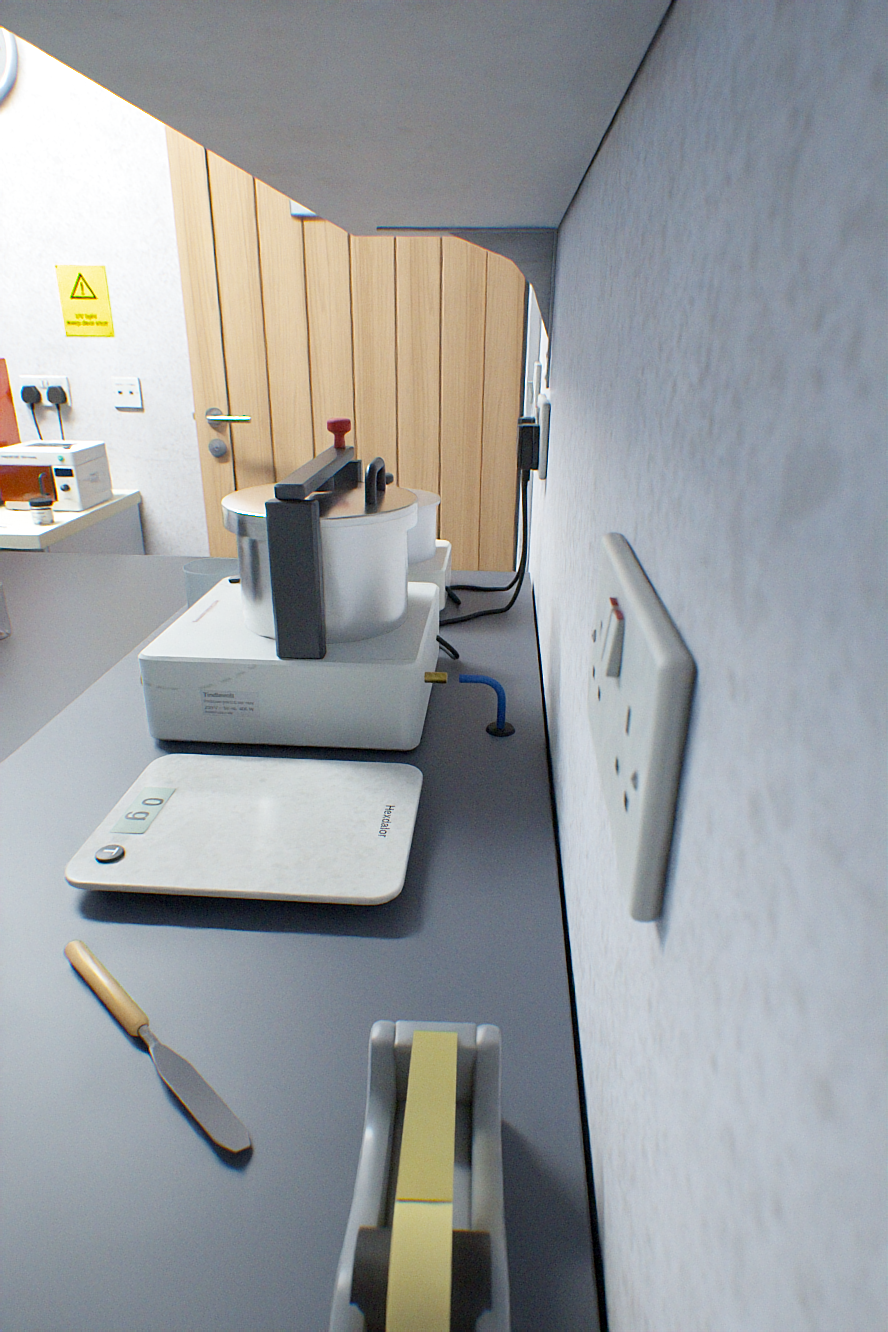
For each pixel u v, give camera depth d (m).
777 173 0.161
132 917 0.506
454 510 2.351
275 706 0.687
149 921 0.503
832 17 0.136
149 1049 0.406
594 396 0.476
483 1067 0.349
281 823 0.572
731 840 0.175
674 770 0.221
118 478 2.545
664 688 0.212
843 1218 0.115
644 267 0.316
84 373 2.428
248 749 0.708
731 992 0.171
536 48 0.312
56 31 0.299
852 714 0.119
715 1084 0.180
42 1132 0.371
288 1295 0.310
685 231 0.244
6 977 0.459
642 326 0.316
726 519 0.189
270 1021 0.432
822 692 0.130
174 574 1.766
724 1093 0.174
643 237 0.322
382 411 2.258
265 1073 0.402
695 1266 0.191
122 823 0.569
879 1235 0.105
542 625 0.925
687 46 0.252
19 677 1.246
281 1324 0.301
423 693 0.725
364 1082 0.398
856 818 0.116
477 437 2.267
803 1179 0.130
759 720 0.160
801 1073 0.132
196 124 0.437
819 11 0.142
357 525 0.668
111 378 2.419
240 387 2.260
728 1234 0.167
